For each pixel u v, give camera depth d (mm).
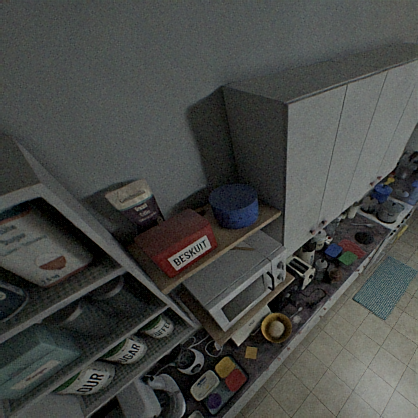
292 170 701
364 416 1873
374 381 2044
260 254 853
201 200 841
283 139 606
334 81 657
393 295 2622
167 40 500
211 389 1159
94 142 511
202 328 1461
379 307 2525
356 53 996
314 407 1918
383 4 939
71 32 398
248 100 607
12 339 489
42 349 494
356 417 1869
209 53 575
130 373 770
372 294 2638
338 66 805
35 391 532
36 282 425
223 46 590
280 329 1376
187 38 524
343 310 2515
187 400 1197
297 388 2014
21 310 419
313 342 2283
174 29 498
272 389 2011
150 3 448
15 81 385
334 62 858
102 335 620
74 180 525
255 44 648
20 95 398
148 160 620
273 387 2021
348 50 947
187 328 874
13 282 461
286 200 783
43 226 385
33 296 439
